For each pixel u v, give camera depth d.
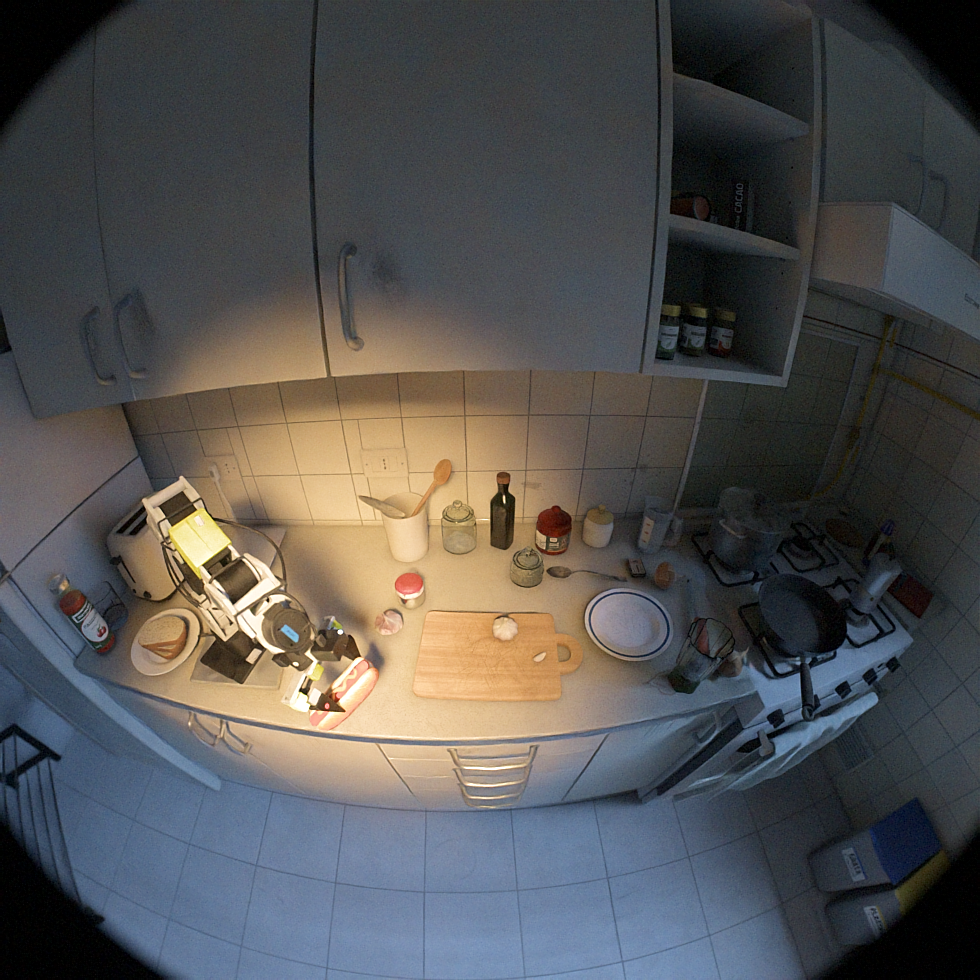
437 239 0.422
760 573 0.872
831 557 0.894
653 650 0.676
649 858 0.833
